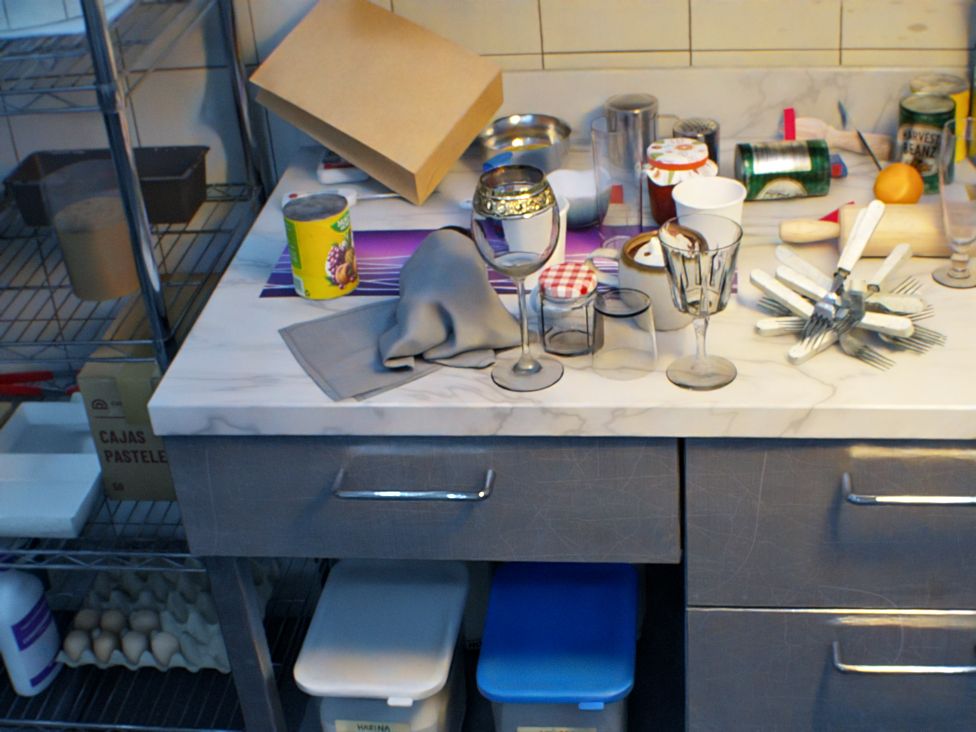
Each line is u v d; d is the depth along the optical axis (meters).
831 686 1.742
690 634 1.720
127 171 1.679
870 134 1.984
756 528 1.624
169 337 1.807
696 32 2.009
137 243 1.730
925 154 1.861
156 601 2.395
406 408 1.570
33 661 2.237
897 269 1.633
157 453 2.043
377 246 1.869
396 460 1.624
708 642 1.724
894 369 1.560
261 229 1.938
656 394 1.550
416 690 1.885
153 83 2.134
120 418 2.015
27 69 2.139
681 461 1.717
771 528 1.622
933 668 1.656
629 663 1.899
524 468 1.612
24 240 2.307
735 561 1.653
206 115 2.155
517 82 2.060
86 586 2.711
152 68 1.730
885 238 1.729
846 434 1.530
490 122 2.025
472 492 1.587
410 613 2.013
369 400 1.579
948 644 1.688
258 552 1.720
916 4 1.950
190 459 1.654
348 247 1.748
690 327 1.657
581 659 1.917
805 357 1.577
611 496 1.621
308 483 1.655
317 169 2.083
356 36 1.958
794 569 1.650
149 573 2.421
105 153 2.118
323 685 1.903
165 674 2.595
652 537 1.646
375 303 1.748
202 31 2.081
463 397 1.571
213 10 2.061
